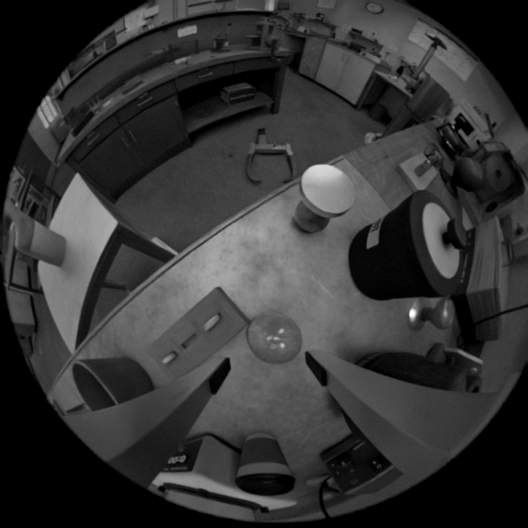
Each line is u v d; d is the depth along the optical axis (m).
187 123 1.177
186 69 0.591
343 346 0.195
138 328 0.166
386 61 1.116
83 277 0.217
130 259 0.994
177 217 1.129
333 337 0.197
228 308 0.173
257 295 0.202
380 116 1.773
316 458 0.127
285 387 0.172
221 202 1.199
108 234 0.254
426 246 0.113
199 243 0.206
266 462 0.078
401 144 0.345
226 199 1.210
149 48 0.389
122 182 1.002
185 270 0.198
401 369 0.091
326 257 0.225
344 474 0.061
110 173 0.836
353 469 0.065
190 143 1.267
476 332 0.166
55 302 0.165
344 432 0.150
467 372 0.107
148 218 1.096
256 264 0.212
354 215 0.249
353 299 0.214
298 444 0.140
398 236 0.132
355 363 0.187
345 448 0.118
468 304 0.187
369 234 0.189
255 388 0.168
